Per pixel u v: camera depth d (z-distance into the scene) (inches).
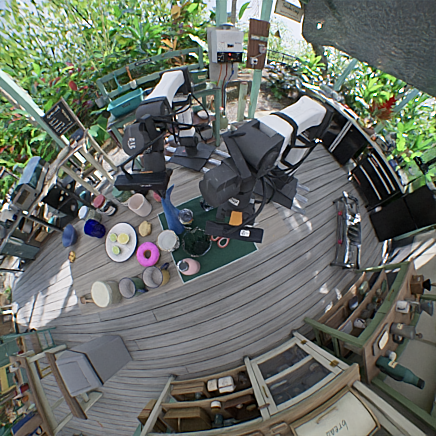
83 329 41.02
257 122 7.67
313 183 62.22
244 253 22.33
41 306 40.61
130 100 31.09
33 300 40.71
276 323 44.00
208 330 44.44
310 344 28.43
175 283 21.18
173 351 41.29
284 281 49.07
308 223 55.82
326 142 66.39
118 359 31.10
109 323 44.05
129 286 20.79
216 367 38.77
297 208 23.74
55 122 22.43
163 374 36.58
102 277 21.39
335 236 53.35
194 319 45.94
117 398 25.02
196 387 27.78
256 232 11.48
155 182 10.25
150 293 20.67
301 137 12.16
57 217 55.91
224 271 51.34
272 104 99.57
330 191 60.76
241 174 8.75
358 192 60.72
